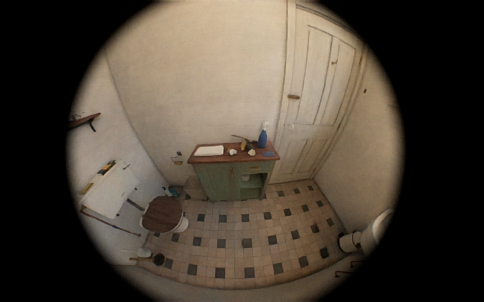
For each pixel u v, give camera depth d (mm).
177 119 756
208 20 320
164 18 257
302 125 813
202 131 844
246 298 286
